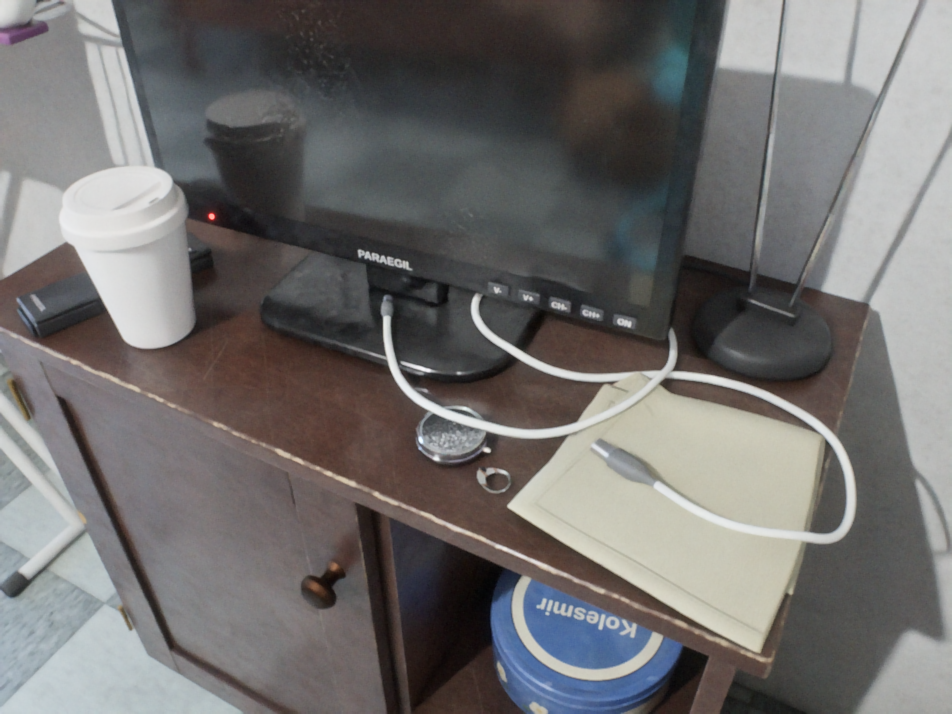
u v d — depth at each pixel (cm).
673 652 77.2
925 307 70.0
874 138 64.3
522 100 50.8
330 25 53.3
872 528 86.3
